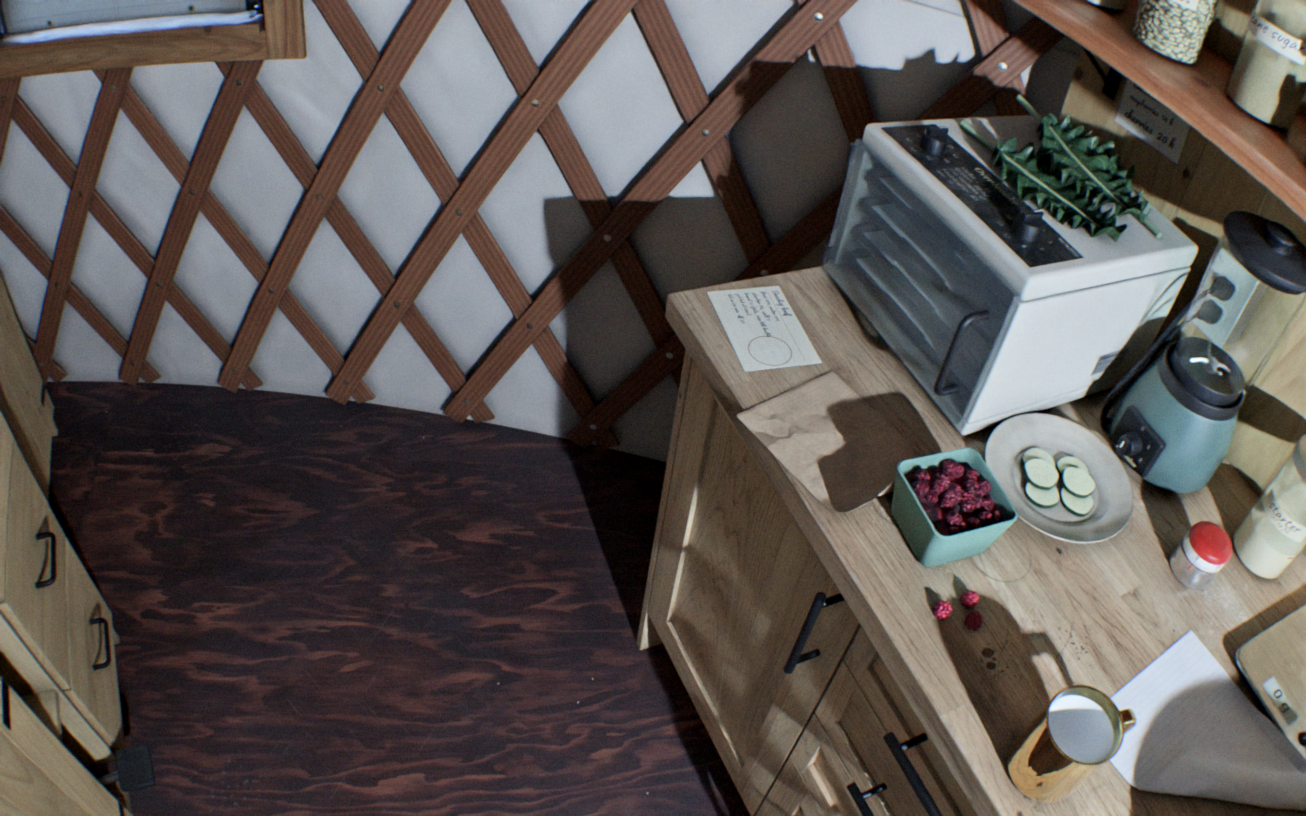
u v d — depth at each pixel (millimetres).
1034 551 970
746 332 1173
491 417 2205
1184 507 1039
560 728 1712
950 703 830
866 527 974
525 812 1581
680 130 1626
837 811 1171
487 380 2105
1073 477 1030
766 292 1235
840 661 1079
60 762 1083
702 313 1192
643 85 1579
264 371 2206
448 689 1741
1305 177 734
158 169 1776
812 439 1055
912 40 1393
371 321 2023
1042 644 884
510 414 2226
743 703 1413
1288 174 727
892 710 981
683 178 1695
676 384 2016
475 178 1731
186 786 1502
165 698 1622
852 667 1048
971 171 1050
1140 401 1040
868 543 959
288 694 1680
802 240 1677
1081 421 1128
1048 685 850
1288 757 778
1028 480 1024
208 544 1897
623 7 1444
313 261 1959
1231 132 772
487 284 1959
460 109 1669
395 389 2220
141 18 1469
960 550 924
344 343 2126
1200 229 1077
